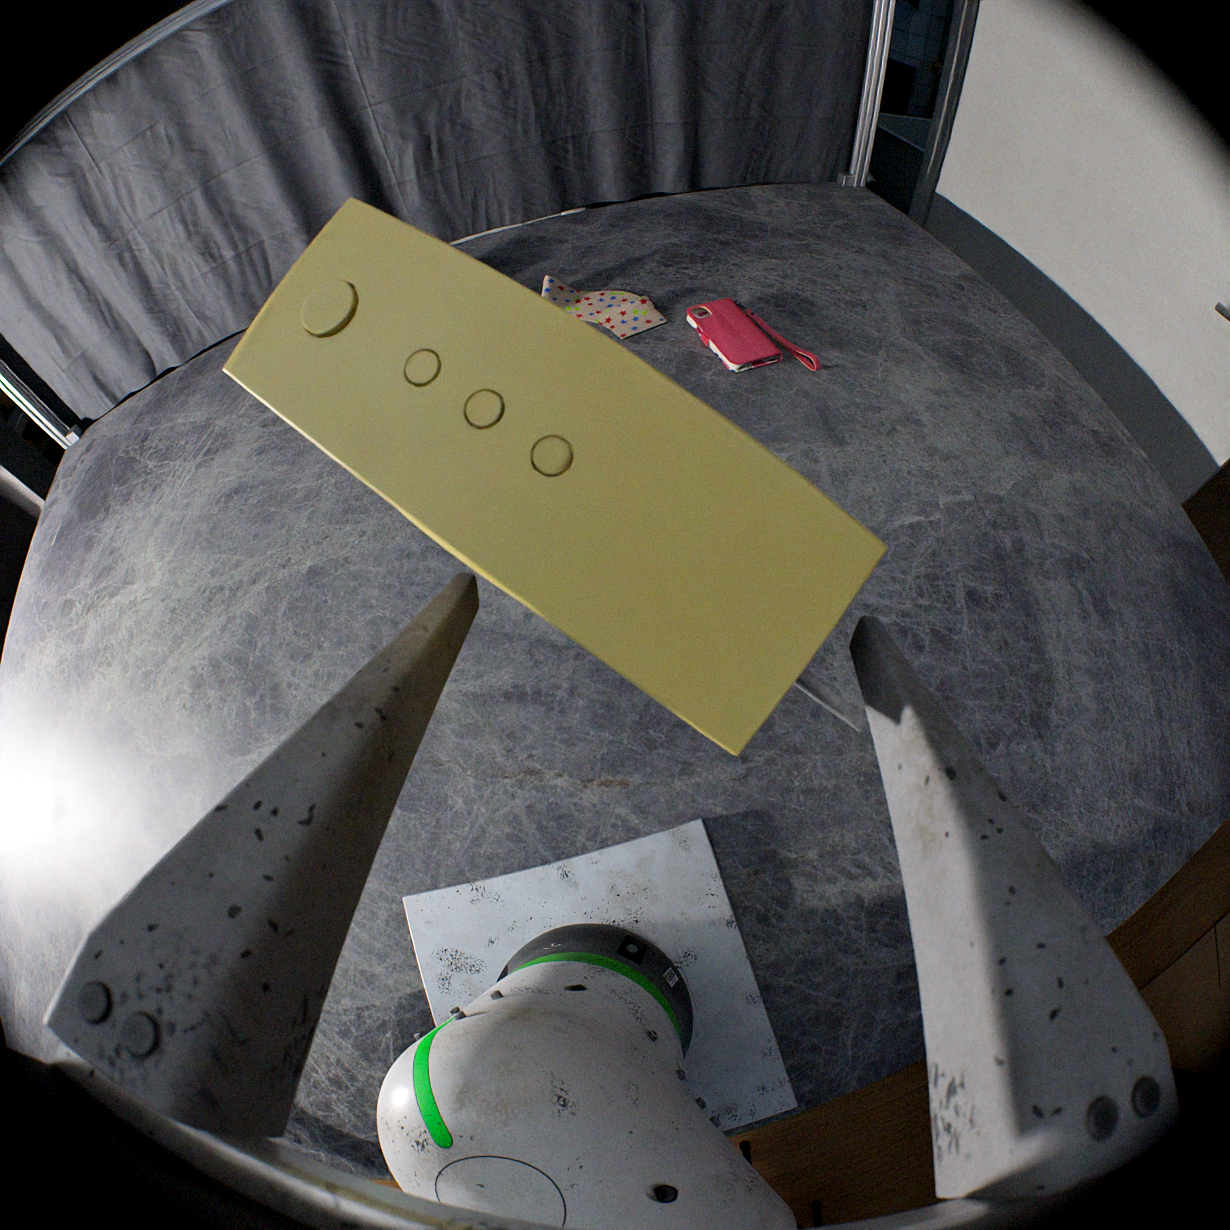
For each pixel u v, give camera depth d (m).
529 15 0.503
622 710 0.450
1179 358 0.560
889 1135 0.767
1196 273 0.448
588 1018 0.188
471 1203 0.109
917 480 0.527
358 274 0.074
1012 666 0.430
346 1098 0.310
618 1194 0.117
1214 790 0.336
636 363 0.074
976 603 0.461
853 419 0.569
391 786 0.069
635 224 0.809
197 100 0.424
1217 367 0.488
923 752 0.067
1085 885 0.333
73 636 0.548
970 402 0.574
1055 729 0.399
